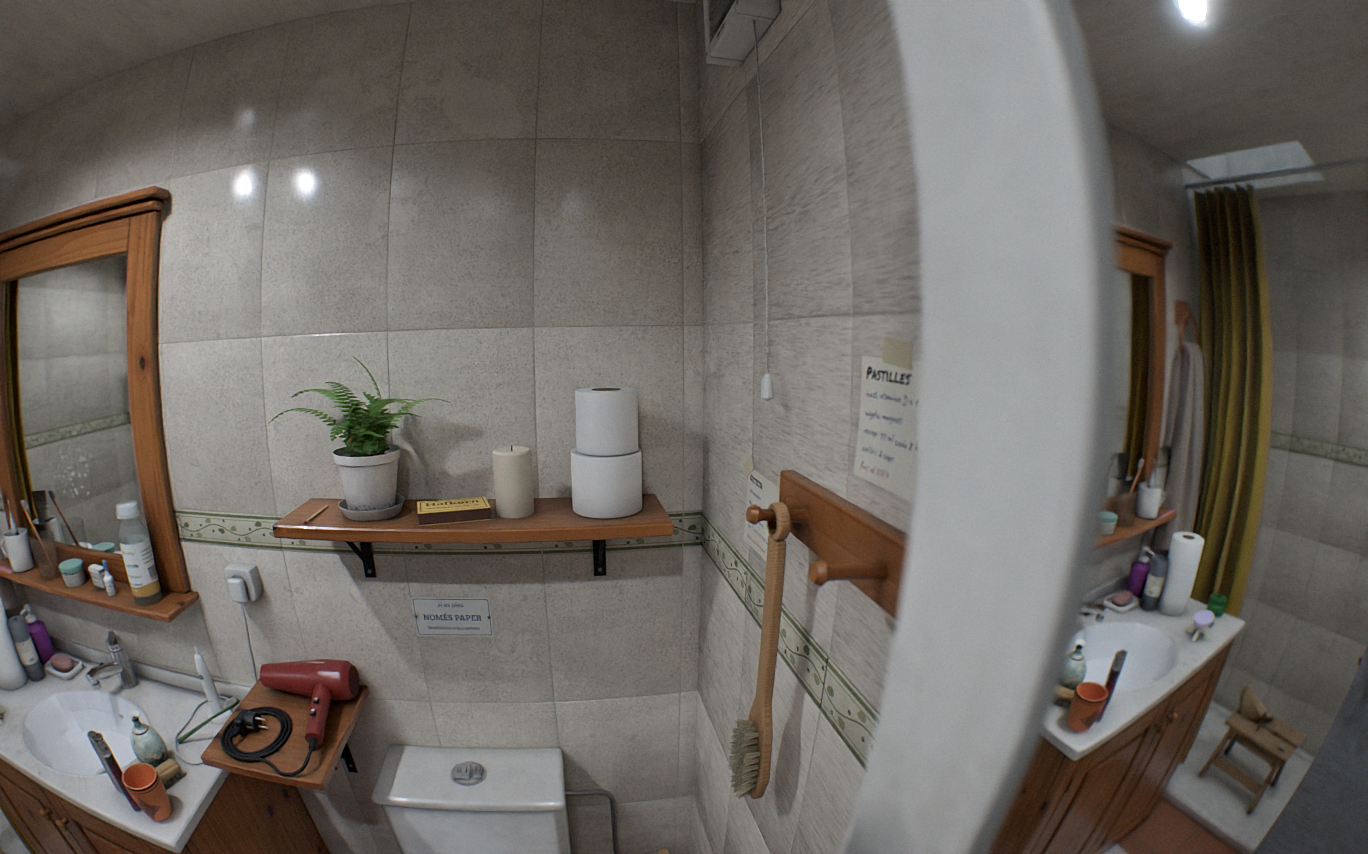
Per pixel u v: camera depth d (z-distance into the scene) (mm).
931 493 132
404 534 739
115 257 735
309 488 860
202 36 709
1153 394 72
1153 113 62
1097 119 77
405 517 792
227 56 748
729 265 786
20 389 696
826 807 443
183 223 772
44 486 726
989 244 107
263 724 707
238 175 785
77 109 673
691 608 988
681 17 887
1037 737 89
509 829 798
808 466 543
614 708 985
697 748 997
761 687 519
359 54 801
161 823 443
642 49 883
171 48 702
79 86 658
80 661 726
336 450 790
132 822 409
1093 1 67
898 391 384
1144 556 71
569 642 958
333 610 883
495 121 857
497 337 892
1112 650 75
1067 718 82
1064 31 77
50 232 666
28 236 648
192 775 585
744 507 743
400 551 894
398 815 762
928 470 134
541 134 872
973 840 94
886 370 400
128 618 799
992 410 110
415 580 904
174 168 755
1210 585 55
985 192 106
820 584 359
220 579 839
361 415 832
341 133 814
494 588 927
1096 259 81
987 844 93
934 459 132
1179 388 66
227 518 834
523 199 878
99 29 521
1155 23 55
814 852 450
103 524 767
